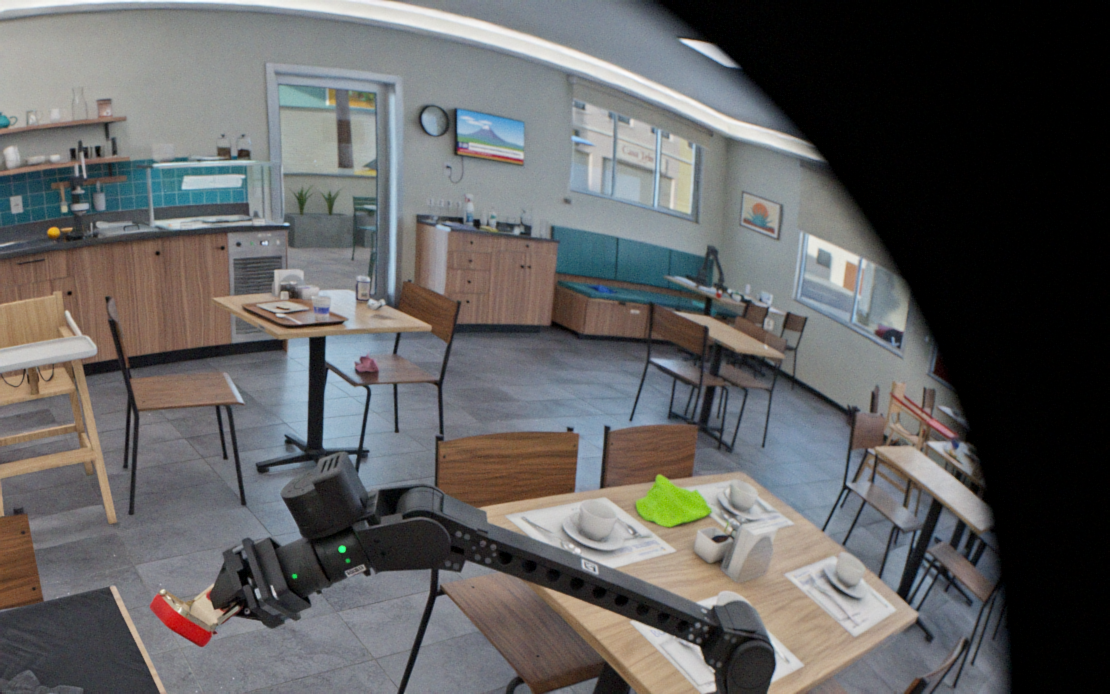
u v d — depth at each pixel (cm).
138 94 380.4
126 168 415.0
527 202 488.4
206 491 320.9
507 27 350.5
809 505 315.7
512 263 483.4
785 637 114.8
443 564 69.0
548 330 550.4
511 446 168.1
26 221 422.4
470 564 269.8
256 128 413.9
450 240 461.4
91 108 380.2
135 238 393.7
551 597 127.7
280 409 391.4
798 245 442.0
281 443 356.3
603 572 65.8
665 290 570.6
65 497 325.3
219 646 241.2
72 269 400.0
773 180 428.5
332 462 69.5
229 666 233.7
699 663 110.4
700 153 471.7
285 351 475.2
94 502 319.6
